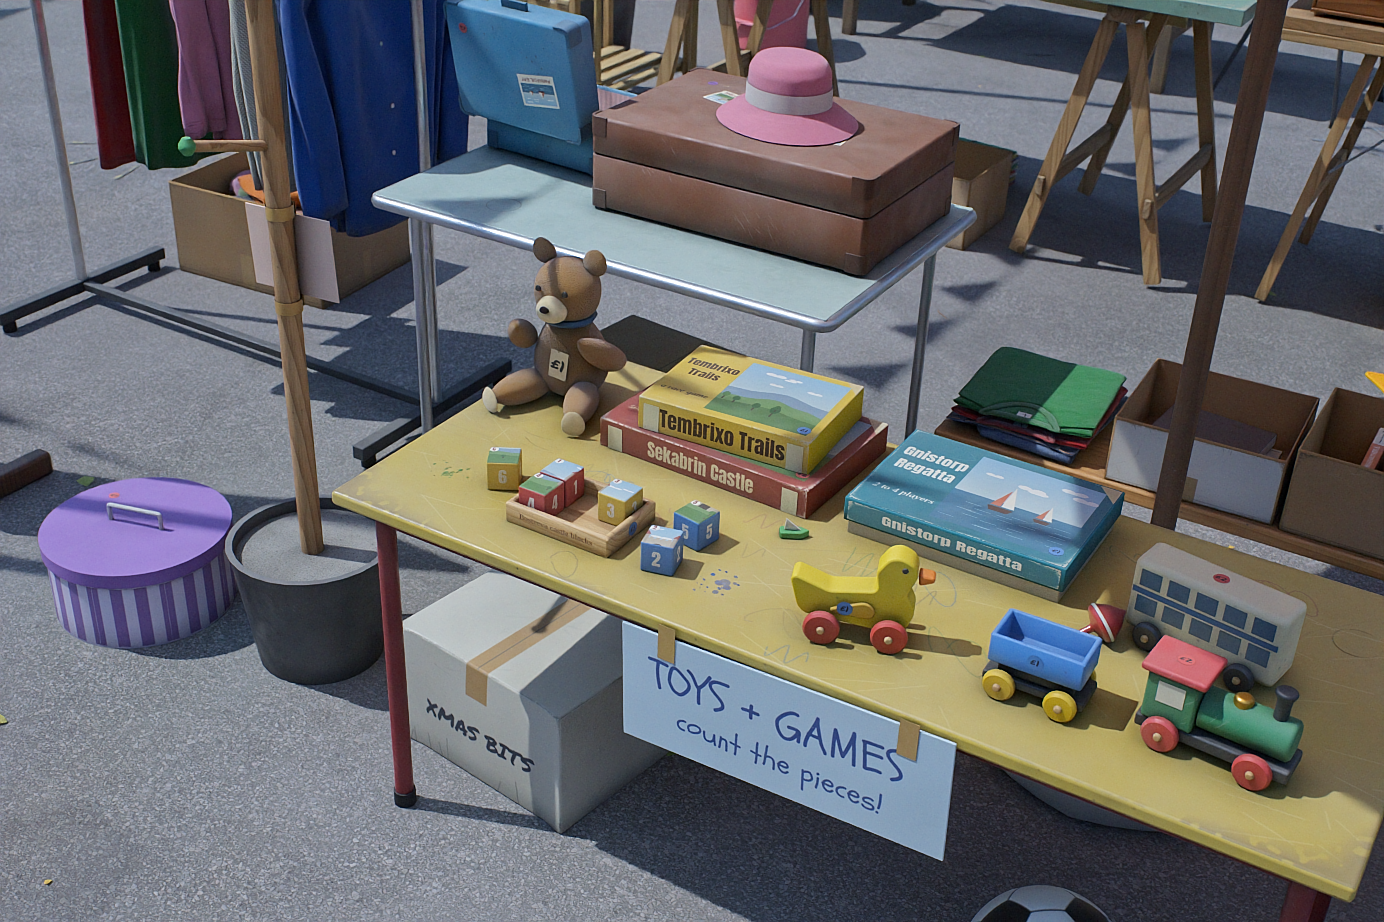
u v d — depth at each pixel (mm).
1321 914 2241
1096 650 1808
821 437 2192
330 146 3092
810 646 1926
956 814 2504
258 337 3849
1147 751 1781
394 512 2151
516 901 2316
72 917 2261
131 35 3198
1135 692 1871
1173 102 5693
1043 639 1858
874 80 5798
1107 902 2354
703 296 2617
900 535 2097
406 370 3728
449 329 3921
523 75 2915
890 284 2684
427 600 2946
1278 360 3930
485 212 2865
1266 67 2093
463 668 2442
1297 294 4278
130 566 2736
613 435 2303
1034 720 1821
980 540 2038
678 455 2250
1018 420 2801
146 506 2901
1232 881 2399
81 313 3928
